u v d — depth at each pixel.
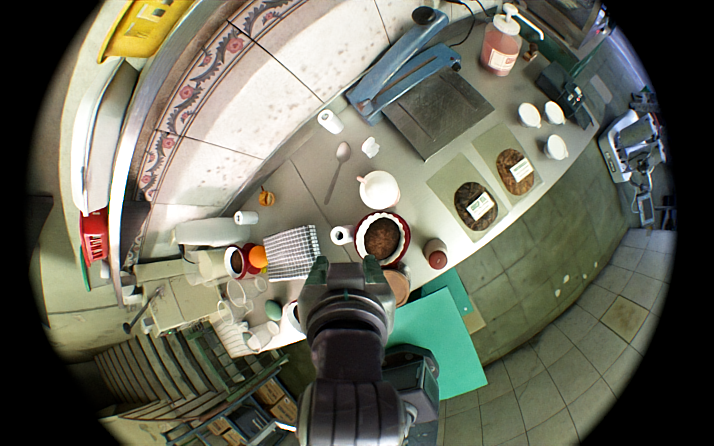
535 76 0.336
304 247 0.517
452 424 0.661
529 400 0.438
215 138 0.391
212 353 1.420
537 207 0.979
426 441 1.083
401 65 0.361
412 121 0.428
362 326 0.126
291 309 0.522
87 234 0.115
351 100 0.434
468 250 0.433
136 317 0.338
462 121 0.386
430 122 0.413
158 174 0.337
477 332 1.095
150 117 0.224
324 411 0.055
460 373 0.487
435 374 0.481
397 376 0.448
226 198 0.617
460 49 0.424
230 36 0.208
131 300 0.413
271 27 0.237
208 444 0.496
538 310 0.920
